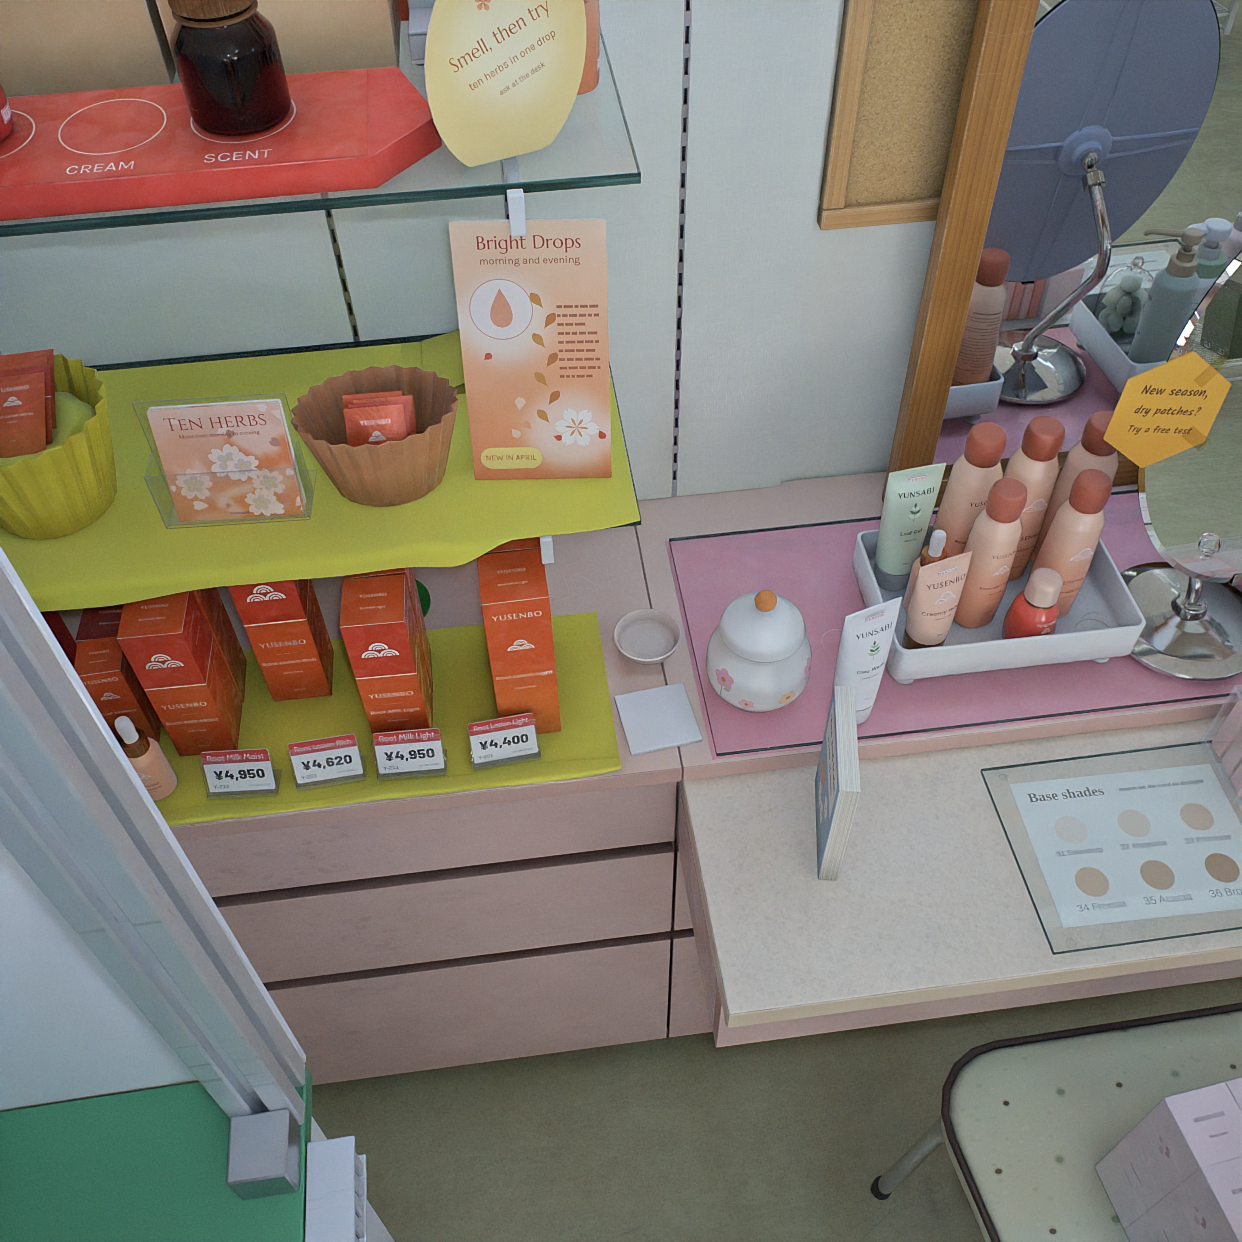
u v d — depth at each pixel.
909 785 1.106
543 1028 1.562
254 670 1.177
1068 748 1.129
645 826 1.196
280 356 1.100
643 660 1.149
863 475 1.346
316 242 1.036
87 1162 0.744
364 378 0.960
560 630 1.203
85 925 0.527
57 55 0.786
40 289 1.036
